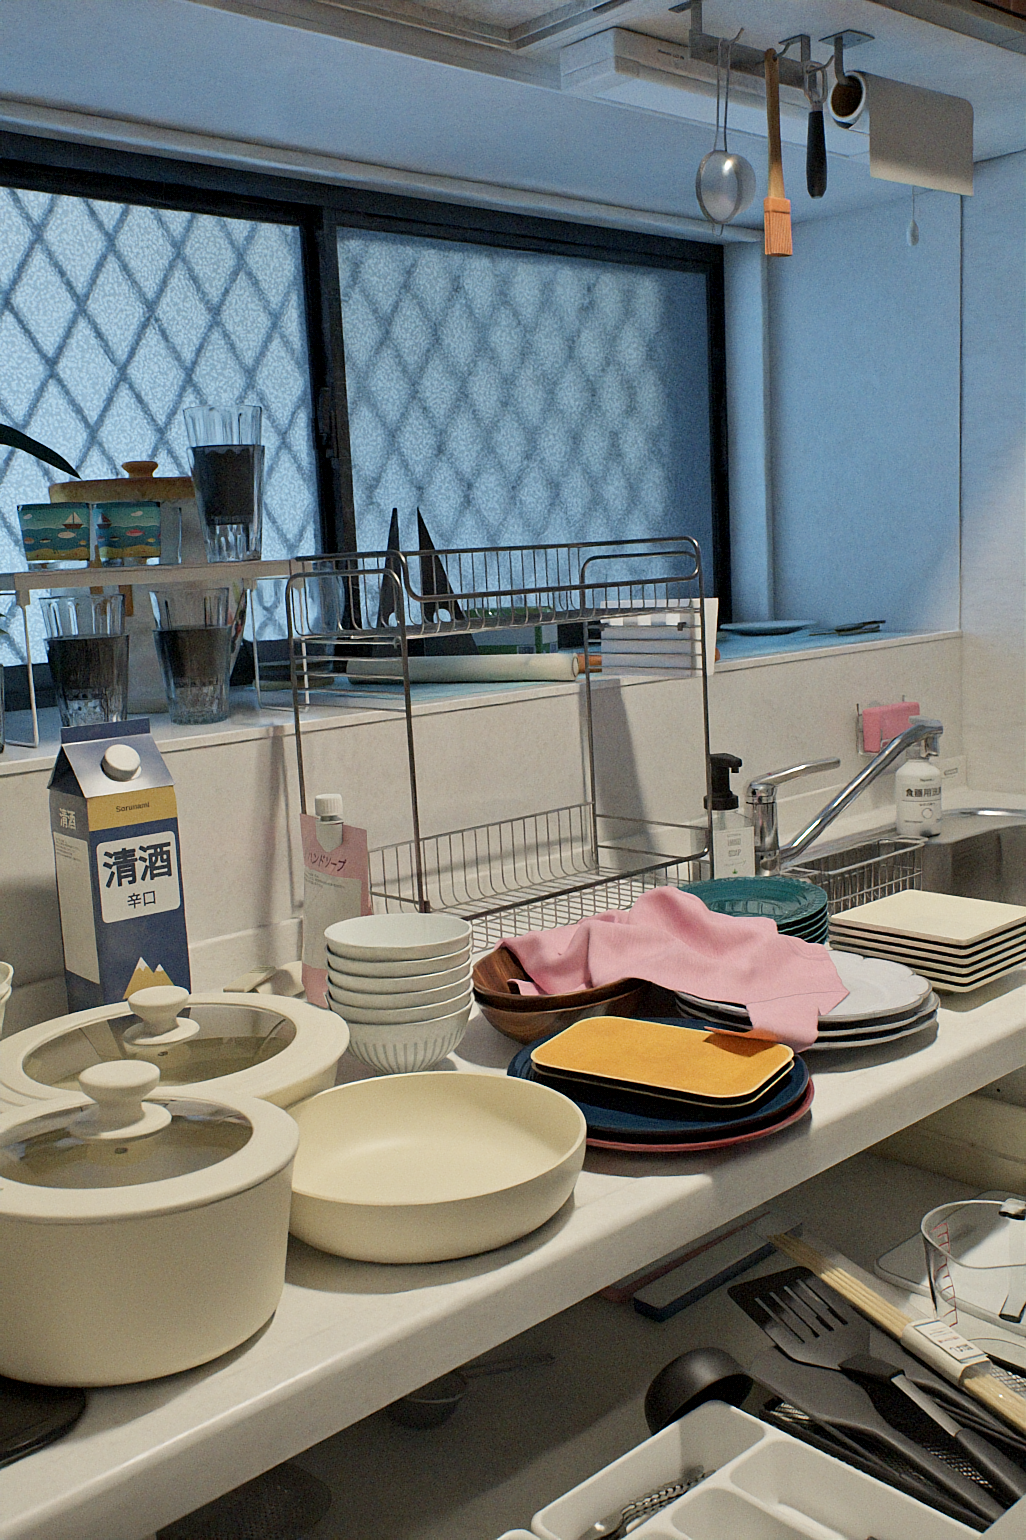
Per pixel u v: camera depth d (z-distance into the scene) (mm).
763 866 1861
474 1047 1291
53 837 1313
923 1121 1443
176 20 1442
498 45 1633
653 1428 995
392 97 1711
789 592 2632
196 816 1463
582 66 1626
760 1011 1188
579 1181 1011
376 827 1616
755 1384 1099
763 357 2586
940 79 1844
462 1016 1199
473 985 1223
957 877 2096
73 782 1277
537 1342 1169
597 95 1677
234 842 1495
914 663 2310
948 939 1319
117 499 1645
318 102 1717
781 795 2106
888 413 2439
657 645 1705
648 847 1908
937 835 2116
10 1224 753
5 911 1338
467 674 1871
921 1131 1445
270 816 1521
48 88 1629
